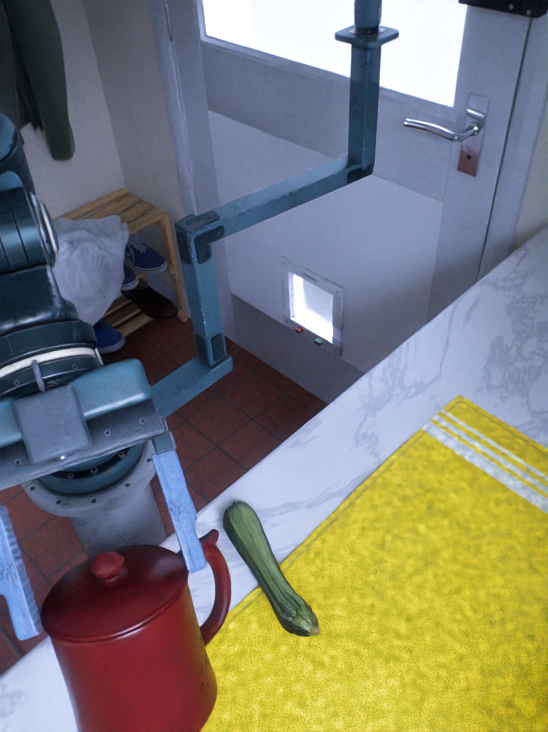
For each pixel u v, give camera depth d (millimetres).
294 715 581
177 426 2044
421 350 922
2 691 612
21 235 376
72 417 345
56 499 758
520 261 1063
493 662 605
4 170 399
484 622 633
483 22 1068
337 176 876
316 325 1916
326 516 733
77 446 343
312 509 740
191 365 943
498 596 651
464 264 1367
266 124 1579
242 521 689
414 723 571
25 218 376
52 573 1697
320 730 571
